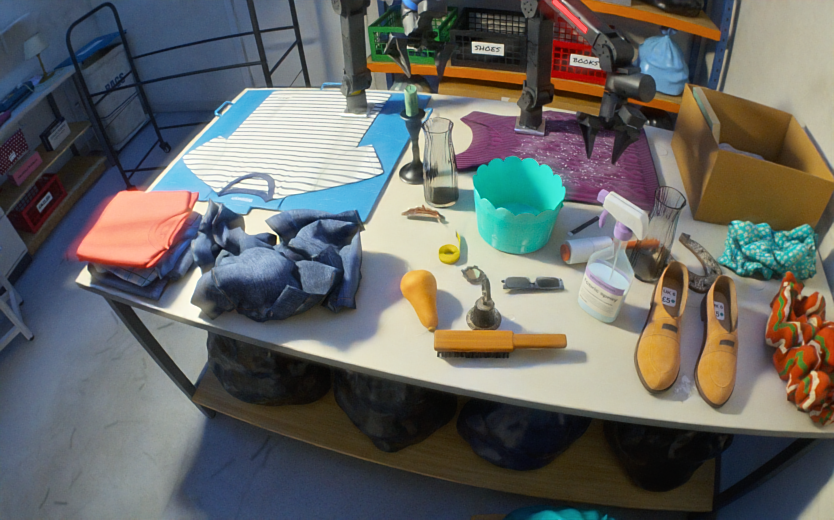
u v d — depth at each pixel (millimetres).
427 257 1012
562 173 1144
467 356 843
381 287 968
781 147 1079
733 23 1535
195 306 973
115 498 1463
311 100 1497
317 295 866
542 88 1145
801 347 648
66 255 2451
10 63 2228
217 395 1559
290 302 879
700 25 1566
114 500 1457
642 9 1642
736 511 1060
